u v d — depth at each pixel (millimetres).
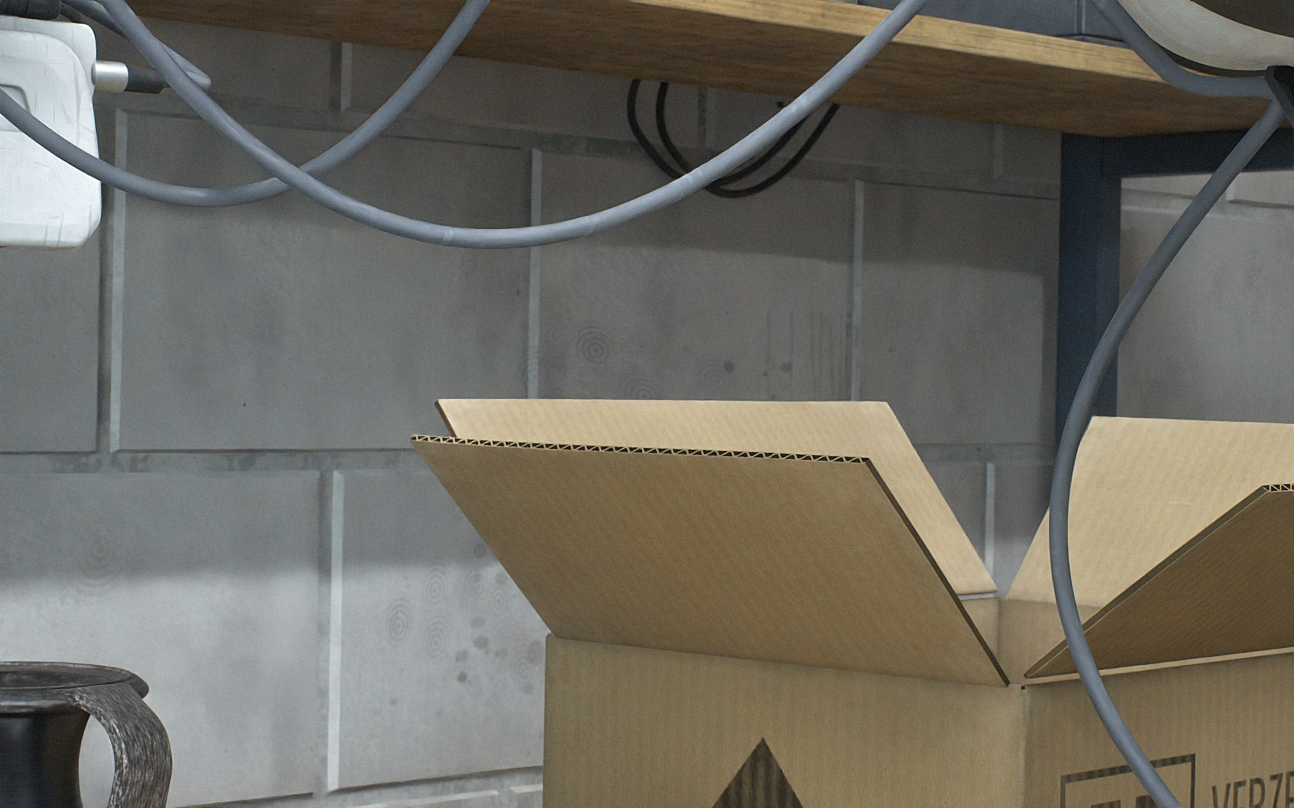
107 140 1551
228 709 1611
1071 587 945
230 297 1606
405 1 1404
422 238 866
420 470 1716
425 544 1714
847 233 1989
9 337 1503
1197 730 1138
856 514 1011
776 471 1016
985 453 2115
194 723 1594
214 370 1599
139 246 1561
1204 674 1142
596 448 1074
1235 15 778
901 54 1591
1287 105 842
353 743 1677
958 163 2077
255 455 1628
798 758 1119
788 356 1947
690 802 1159
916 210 2043
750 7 1451
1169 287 2274
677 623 1146
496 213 1751
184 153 1581
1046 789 1057
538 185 1778
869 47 845
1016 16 1757
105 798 1552
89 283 1538
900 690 1085
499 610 1759
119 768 965
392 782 1701
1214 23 803
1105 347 927
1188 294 2294
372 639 1686
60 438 1527
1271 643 1174
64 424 1529
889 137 2020
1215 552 1017
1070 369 2124
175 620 1583
